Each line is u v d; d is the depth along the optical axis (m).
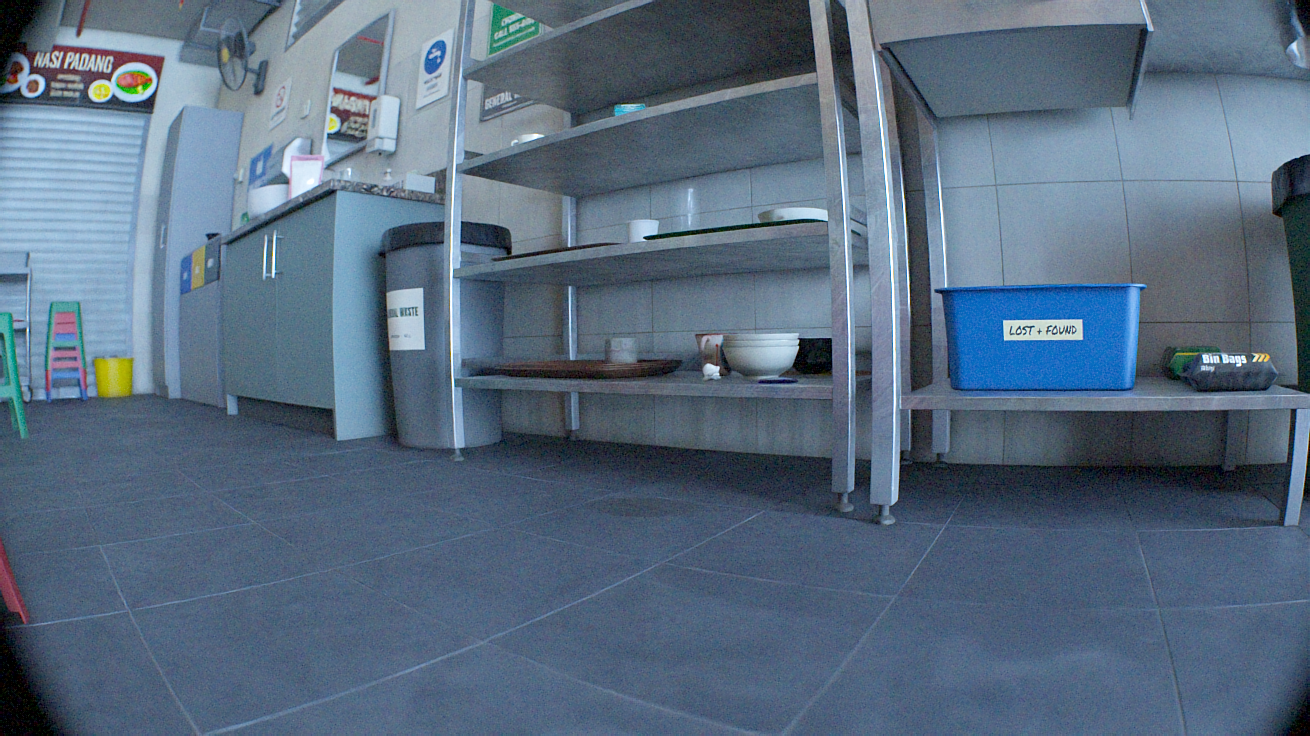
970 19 0.807
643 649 0.557
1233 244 0.967
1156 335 1.088
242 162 3.578
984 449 1.312
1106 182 1.133
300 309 1.956
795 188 1.539
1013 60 0.914
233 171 3.621
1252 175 0.920
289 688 0.417
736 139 1.357
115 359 3.282
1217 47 0.826
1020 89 1.036
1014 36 0.825
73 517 0.727
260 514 0.938
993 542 0.787
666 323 1.751
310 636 0.523
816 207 1.512
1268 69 0.820
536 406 2.019
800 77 1.038
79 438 1.516
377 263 1.952
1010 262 1.269
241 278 2.317
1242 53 0.806
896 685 0.456
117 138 3.335
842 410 1.019
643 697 0.467
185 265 3.215
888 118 1.370
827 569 0.754
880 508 0.939
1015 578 0.648
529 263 1.384
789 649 0.545
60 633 0.370
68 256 3.080
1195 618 0.437
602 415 1.877
